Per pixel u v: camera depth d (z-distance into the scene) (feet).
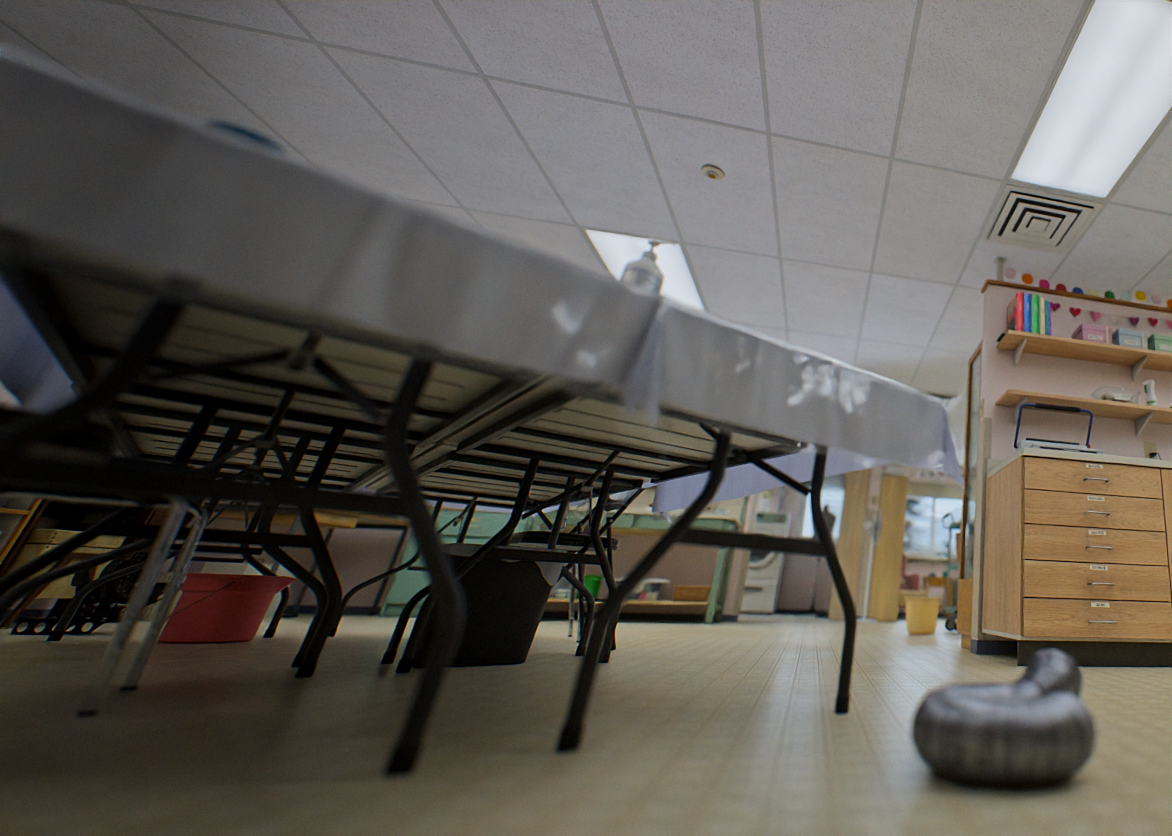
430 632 6.263
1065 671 3.476
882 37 7.974
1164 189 10.712
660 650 8.824
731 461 6.983
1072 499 8.968
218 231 2.302
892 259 13.174
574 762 2.963
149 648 4.606
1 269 2.966
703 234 12.464
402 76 8.812
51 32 8.267
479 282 2.903
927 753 2.849
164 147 2.258
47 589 9.602
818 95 8.926
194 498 2.434
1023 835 2.202
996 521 9.902
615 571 18.337
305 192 2.521
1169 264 13.048
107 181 2.132
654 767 2.919
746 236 12.490
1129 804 2.582
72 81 2.136
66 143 2.086
